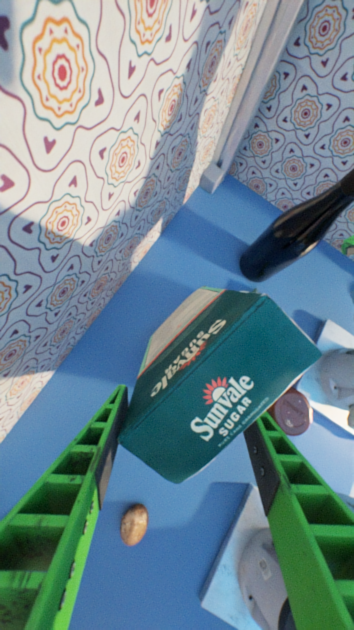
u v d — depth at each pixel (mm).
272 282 505
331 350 480
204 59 227
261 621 324
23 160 124
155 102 198
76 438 87
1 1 82
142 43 149
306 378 457
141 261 461
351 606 55
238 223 520
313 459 444
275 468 83
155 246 473
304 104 366
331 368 444
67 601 60
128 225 303
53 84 115
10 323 200
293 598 67
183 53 192
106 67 136
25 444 367
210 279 480
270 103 388
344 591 53
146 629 348
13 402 311
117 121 170
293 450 90
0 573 52
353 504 283
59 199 165
